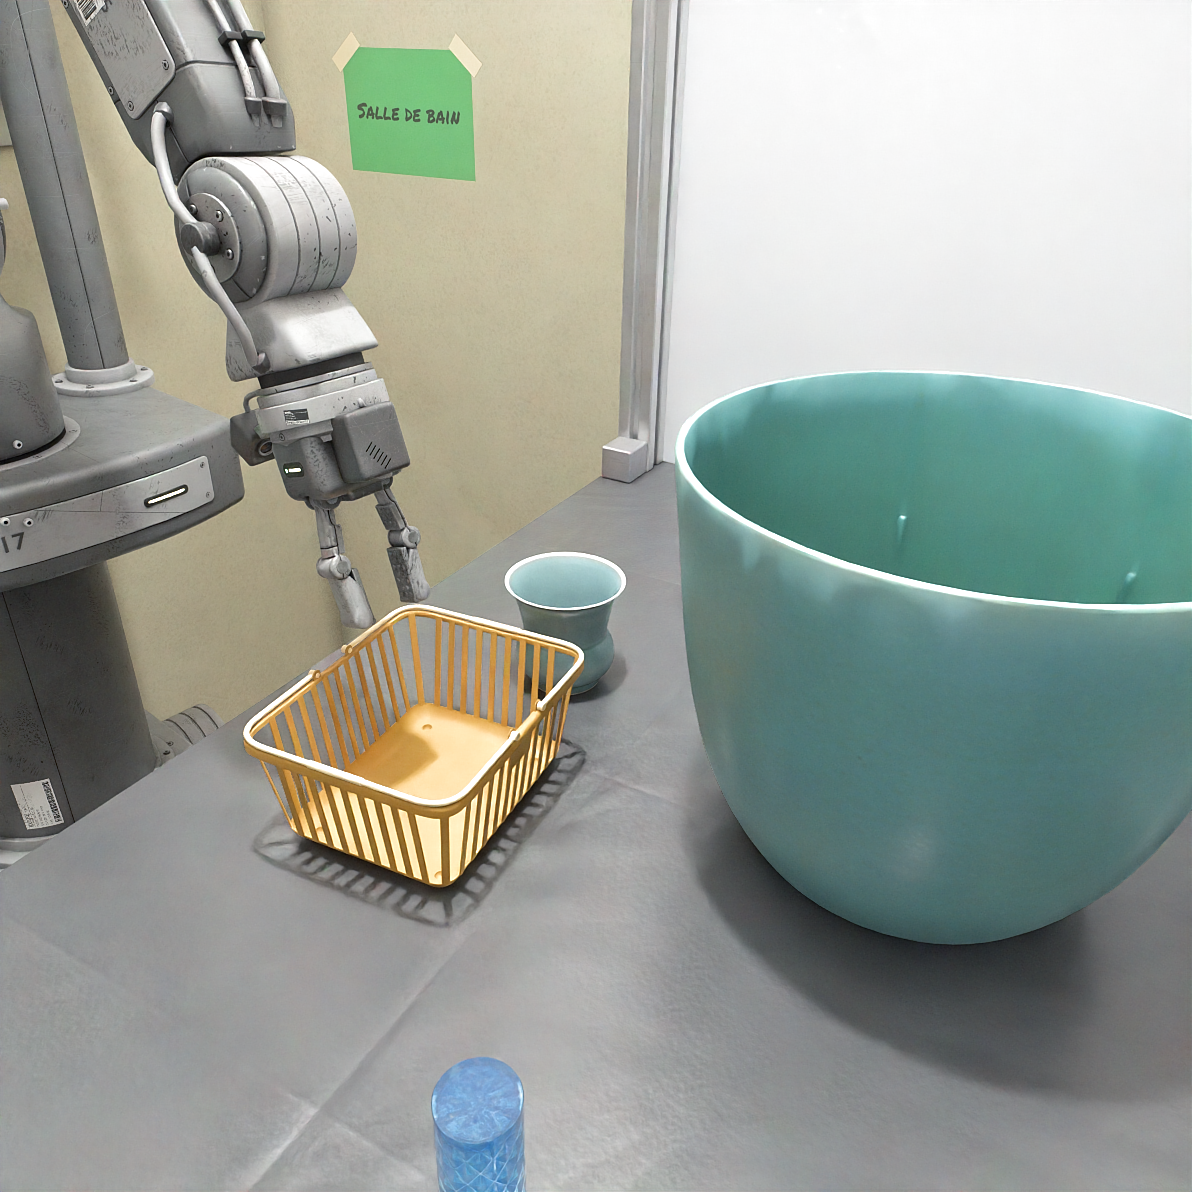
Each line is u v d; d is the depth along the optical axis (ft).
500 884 1.806
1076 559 1.977
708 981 1.628
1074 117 2.626
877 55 2.789
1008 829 1.367
